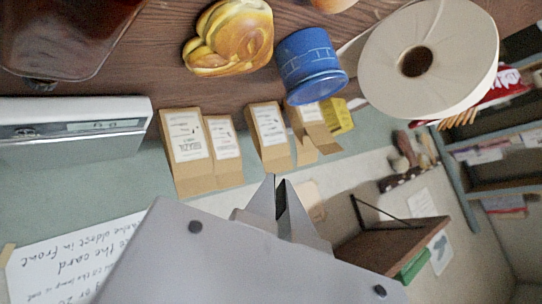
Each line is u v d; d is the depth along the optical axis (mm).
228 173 668
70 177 598
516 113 1818
